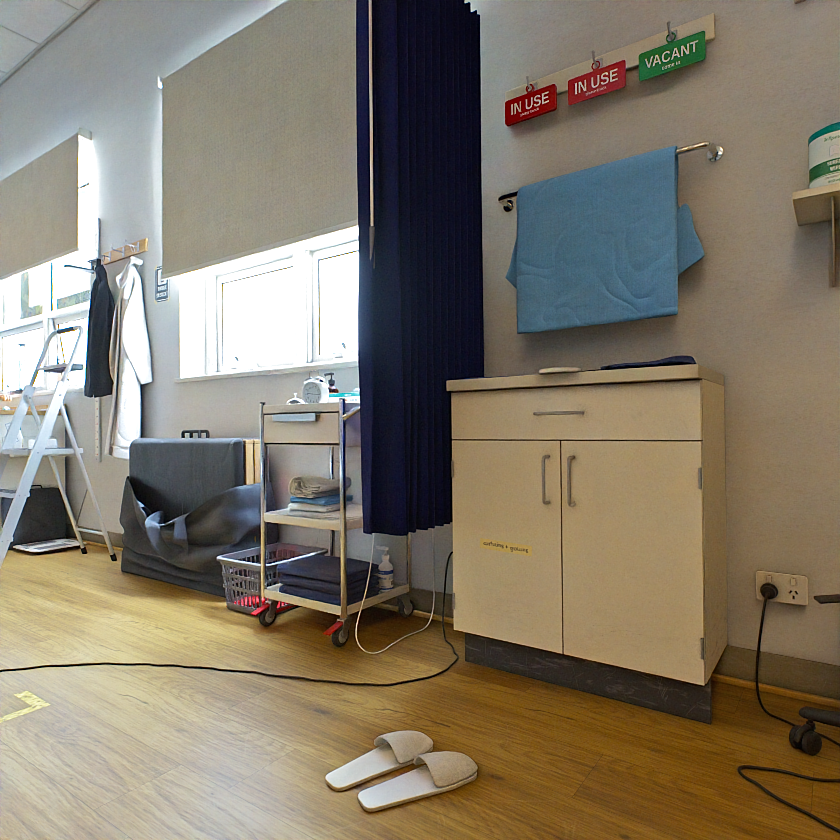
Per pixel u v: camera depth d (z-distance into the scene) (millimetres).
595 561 1580
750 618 1700
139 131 3613
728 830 1093
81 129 3908
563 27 2030
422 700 1627
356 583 2144
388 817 1139
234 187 2950
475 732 1453
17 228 4468
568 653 1624
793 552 1639
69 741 1430
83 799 1203
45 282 4740
